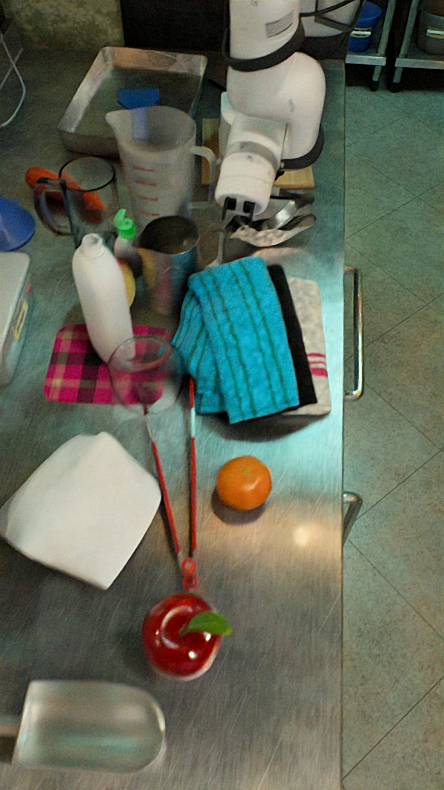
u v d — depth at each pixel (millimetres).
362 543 1661
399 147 2650
